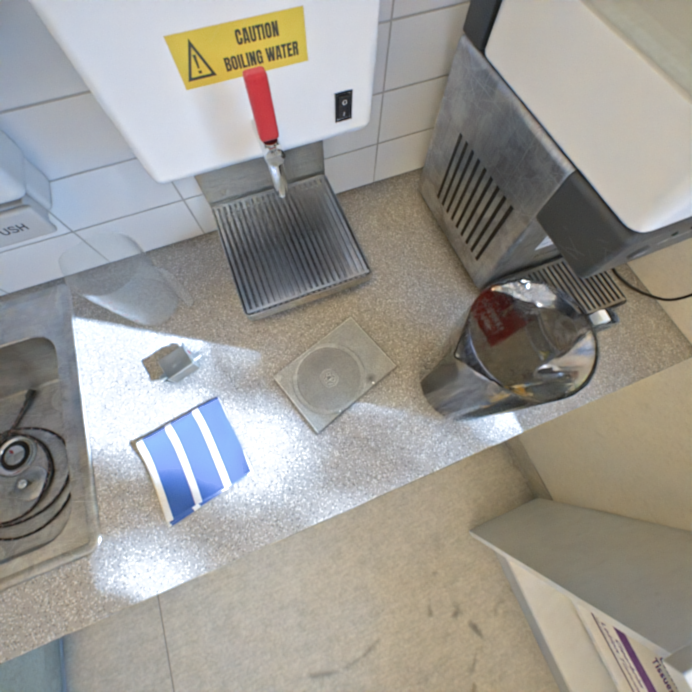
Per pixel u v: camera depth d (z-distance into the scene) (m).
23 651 0.462
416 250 0.694
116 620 1.210
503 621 1.218
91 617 0.476
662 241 0.392
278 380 0.590
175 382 0.588
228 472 0.538
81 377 0.596
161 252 0.688
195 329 0.630
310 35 0.324
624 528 0.883
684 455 0.718
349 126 0.432
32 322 0.629
